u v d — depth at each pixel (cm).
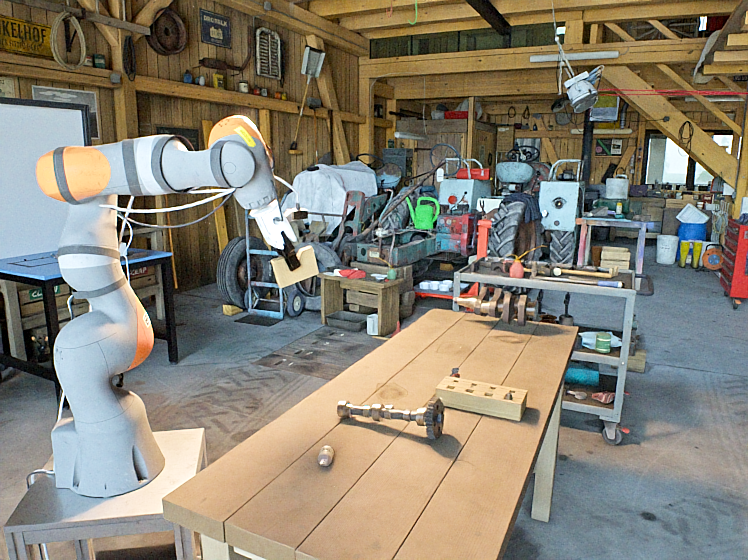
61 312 393.5
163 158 115.9
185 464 143.0
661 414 303.7
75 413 127.3
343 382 150.6
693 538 199.6
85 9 424.1
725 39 440.0
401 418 121.8
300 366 375.9
